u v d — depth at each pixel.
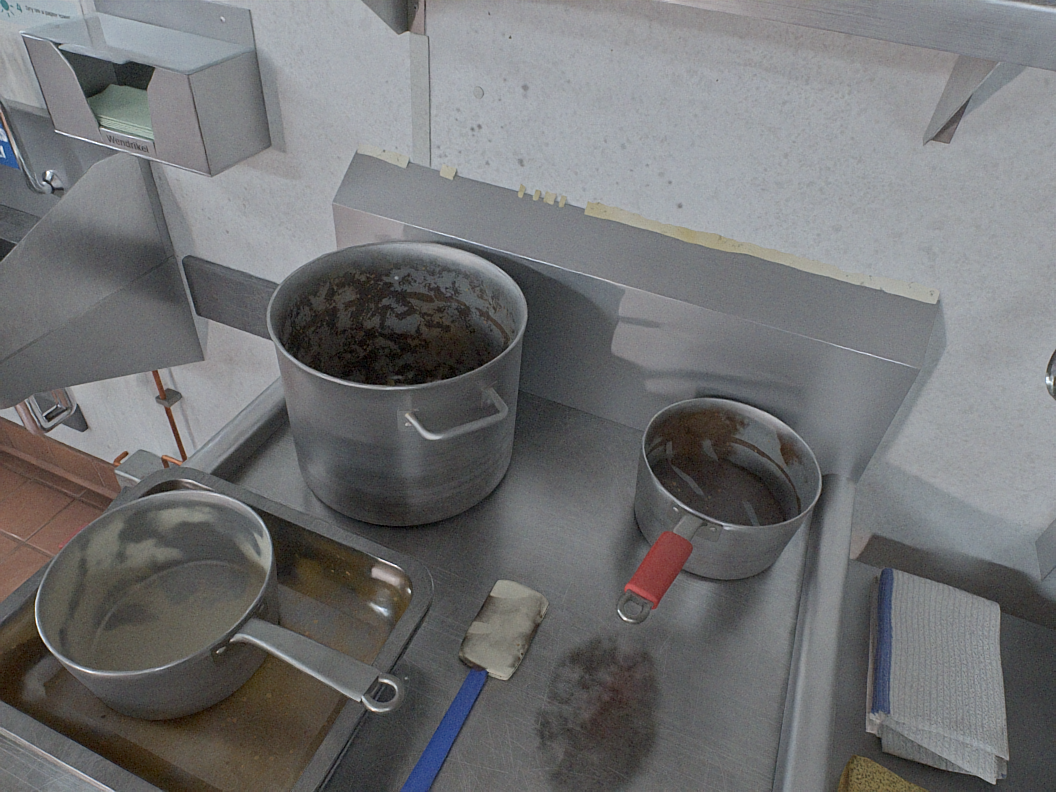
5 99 1.190
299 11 0.897
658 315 0.872
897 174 0.744
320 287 0.868
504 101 0.862
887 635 0.821
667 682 0.718
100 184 1.081
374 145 0.970
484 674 0.698
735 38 0.727
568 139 0.859
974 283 0.777
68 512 1.884
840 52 0.700
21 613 0.611
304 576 0.716
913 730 0.747
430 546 0.819
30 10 1.062
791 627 0.776
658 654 0.740
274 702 0.626
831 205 0.787
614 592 0.792
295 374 0.726
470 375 0.712
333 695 0.635
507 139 0.890
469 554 0.815
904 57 0.682
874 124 0.725
